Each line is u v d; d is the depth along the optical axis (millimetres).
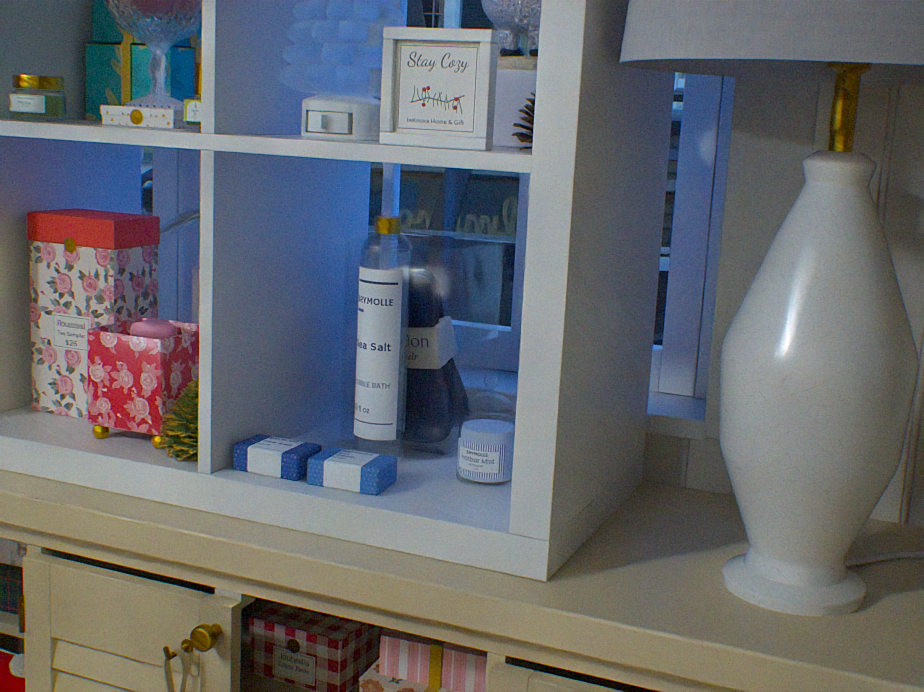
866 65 1079
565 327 1128
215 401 1307
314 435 1492
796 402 1073
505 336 1677
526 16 1320
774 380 1080
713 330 1447
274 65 1335
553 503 1161
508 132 1334
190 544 1264
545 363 1136
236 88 1272
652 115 1331
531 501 1164
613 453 1353
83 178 1611
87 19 1581
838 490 1089
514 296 1668
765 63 1294
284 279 1410
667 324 1584
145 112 1384
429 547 1217
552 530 1169
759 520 1141
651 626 1084
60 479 1396
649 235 1385
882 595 1184
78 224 1463
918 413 1384
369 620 1227
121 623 1330
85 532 1319
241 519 1305
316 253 1472
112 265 1455
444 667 1331
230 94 1263
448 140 1181
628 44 1068
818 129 1360
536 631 1121
